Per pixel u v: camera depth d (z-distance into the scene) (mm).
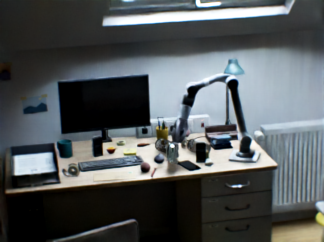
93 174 4040
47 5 4004
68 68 4450
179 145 4450
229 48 4610
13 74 4396
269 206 4174
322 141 4806
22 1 3935
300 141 4770
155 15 4343
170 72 4583
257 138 4635
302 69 4750
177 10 4378
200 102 4683
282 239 4798
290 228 4947
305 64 4743
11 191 3851
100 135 4621
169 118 4620
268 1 4443
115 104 4344
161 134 4460
